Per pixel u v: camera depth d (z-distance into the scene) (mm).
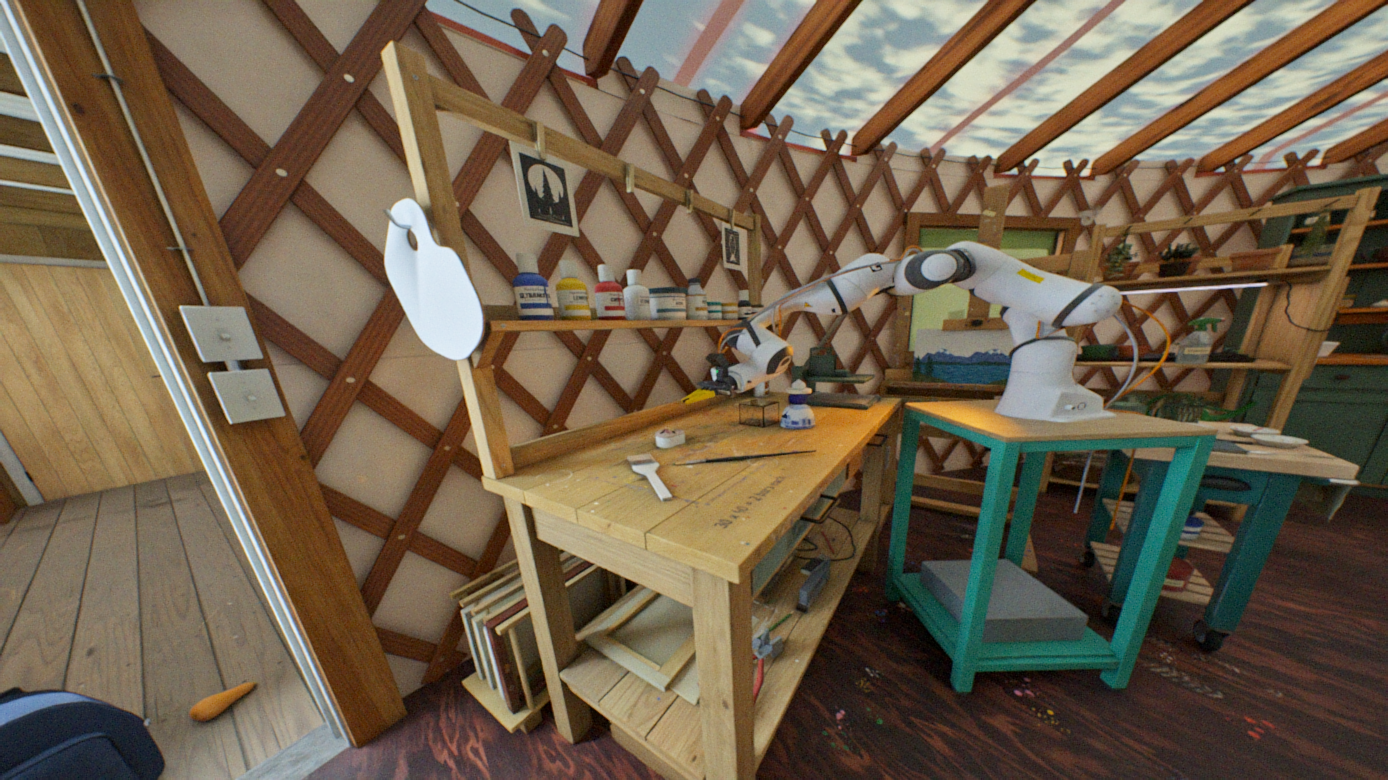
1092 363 1913
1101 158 2077
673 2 1055
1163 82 1619
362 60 803
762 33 1193
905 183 1908
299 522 806
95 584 1665
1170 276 1752
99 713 805
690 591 548
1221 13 1290
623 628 976
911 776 837
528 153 708
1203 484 1000
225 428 708
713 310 1143
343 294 870
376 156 872
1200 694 989
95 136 573
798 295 907
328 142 789
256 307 756
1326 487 1005
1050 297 826
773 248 1641
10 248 2433
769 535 501
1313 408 1965
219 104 689
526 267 660
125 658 1252
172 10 657
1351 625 1182
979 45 1269
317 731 984
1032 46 1386
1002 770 841
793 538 663
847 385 2042
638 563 600
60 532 2173
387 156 885
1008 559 1307
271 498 768
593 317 906
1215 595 1076
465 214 984
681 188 1075
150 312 641
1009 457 809
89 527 2221
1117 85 1550
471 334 589
